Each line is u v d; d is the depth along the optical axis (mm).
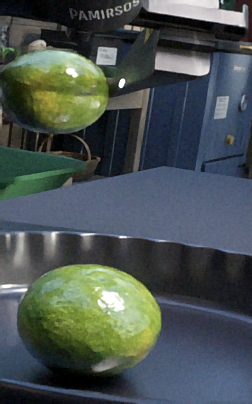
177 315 541
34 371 428
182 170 1213
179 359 465
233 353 483
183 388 426
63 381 420
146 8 466
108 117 4405
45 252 557
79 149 4494
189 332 511
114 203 916
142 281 567
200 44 480
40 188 2620
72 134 4056
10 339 469
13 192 2481
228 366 462
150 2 470
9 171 2912
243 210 952
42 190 2646
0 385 315
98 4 427
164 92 4275
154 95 4298
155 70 477
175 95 4256
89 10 432
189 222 856
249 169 5417
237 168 4774
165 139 4309
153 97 4301
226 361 469
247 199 1027
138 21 477
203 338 503
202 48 484
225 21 475
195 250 562
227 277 554
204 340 500
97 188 997
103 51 3997
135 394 413
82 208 872
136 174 1133
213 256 560
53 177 2628
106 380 426
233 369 459
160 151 4328
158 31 483
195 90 4213
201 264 561
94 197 939
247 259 551
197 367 456
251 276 547
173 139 4289
